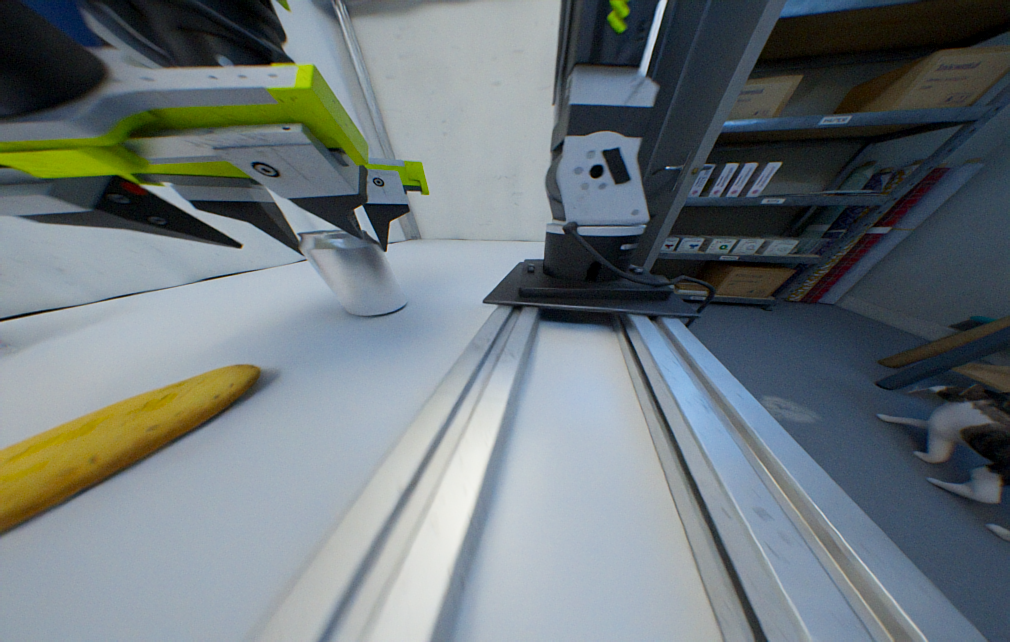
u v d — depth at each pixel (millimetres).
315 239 188
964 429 566
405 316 257
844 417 765
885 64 1013
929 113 850
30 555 80
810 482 74
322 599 52
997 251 1069
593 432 125
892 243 1364
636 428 127
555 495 97
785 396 850
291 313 264
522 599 71
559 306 198
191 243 373
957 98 848
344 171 107
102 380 162
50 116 67
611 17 114
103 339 212
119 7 113
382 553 63
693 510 83
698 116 744
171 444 118
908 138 1153
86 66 70
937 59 795
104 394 150
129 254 313
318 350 196
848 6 729
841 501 69
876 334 1268
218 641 64
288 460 111
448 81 568
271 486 100
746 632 59
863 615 53
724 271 1505
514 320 193
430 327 234
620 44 121
